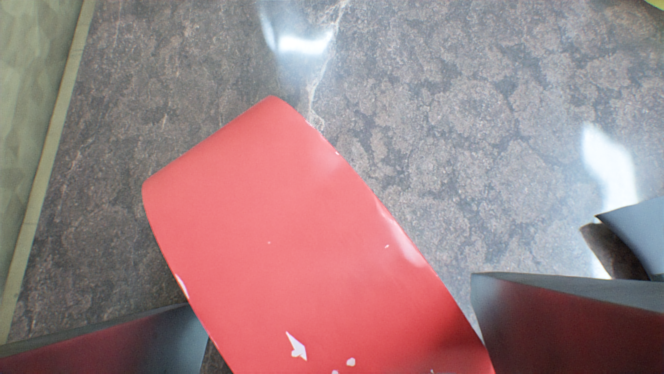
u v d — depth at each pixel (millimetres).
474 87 267
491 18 283
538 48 272
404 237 108
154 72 296
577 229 230
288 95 279
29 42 286
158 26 311
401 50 282
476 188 244
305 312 104
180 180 130
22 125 279
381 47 284
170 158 271
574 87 260
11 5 273
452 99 265
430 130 260
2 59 266
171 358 105
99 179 271
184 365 111
